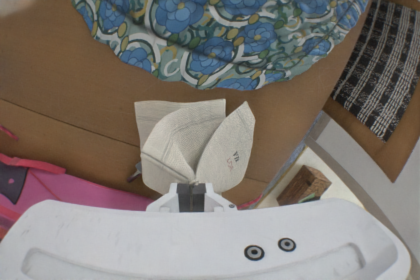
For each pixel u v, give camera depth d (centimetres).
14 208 13.3
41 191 16.3
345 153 91.9
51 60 12.9
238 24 14.7
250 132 20.7
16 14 8.0
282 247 6.0
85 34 12.7
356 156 84.0
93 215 7.2
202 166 15.3
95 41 13.4
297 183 140.8
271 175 27.6
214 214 8.3
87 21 11.7
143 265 5.1
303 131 24.0
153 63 15.5
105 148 19.9
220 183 19.2
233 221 7.7
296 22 15.1
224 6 13.7
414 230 36.4
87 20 11.6
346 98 30.7
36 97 14.3
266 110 21.1
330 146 104.1
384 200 59.3
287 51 16.8
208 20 14.1
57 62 13.3
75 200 18.1
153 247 6.0
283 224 7.3
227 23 14.6
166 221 7.6
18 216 13.3
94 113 17.4
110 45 13.7
